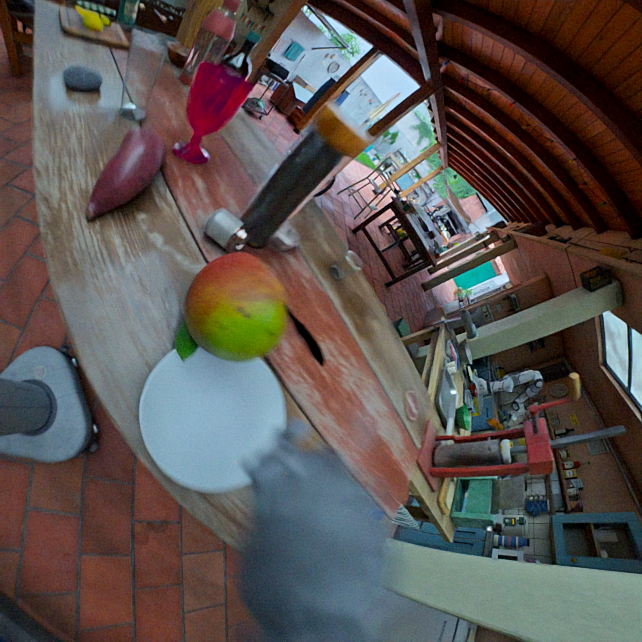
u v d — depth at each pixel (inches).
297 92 117.87
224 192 13.51
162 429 6.60
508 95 36.18
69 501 15.30
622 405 27.90
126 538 18.21
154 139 7.38
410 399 19.87
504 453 16.27
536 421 14.54
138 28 47.31
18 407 8.83
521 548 31.15
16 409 8.52
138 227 8.65
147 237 8.89
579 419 49.95
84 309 6.09
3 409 6.98
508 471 14.70
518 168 82.11
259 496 2.79
